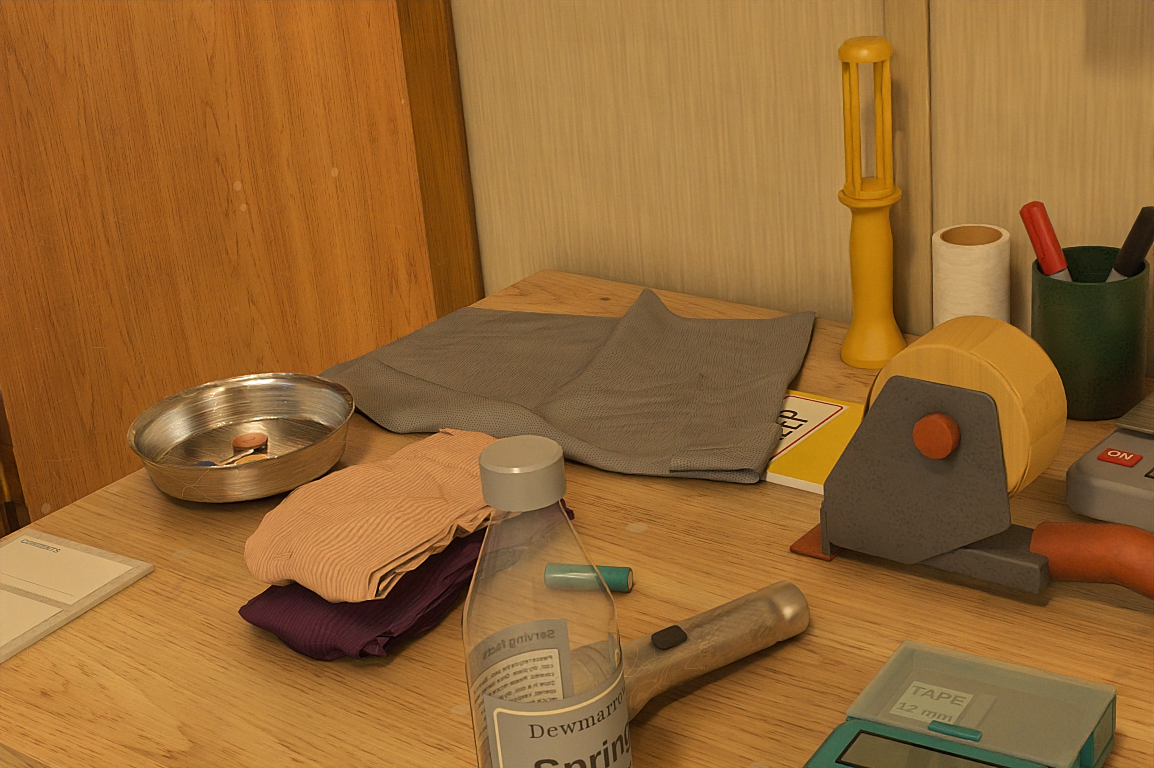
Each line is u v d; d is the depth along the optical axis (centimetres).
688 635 93.8
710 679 95.8
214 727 95.8
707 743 90.5
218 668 101.2
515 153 156.4
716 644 94.3
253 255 279.4
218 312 276.3
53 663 103.3
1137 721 89.0
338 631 99.8
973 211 131.0
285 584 101.6
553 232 157.0
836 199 137.9
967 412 96.4
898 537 102.2
